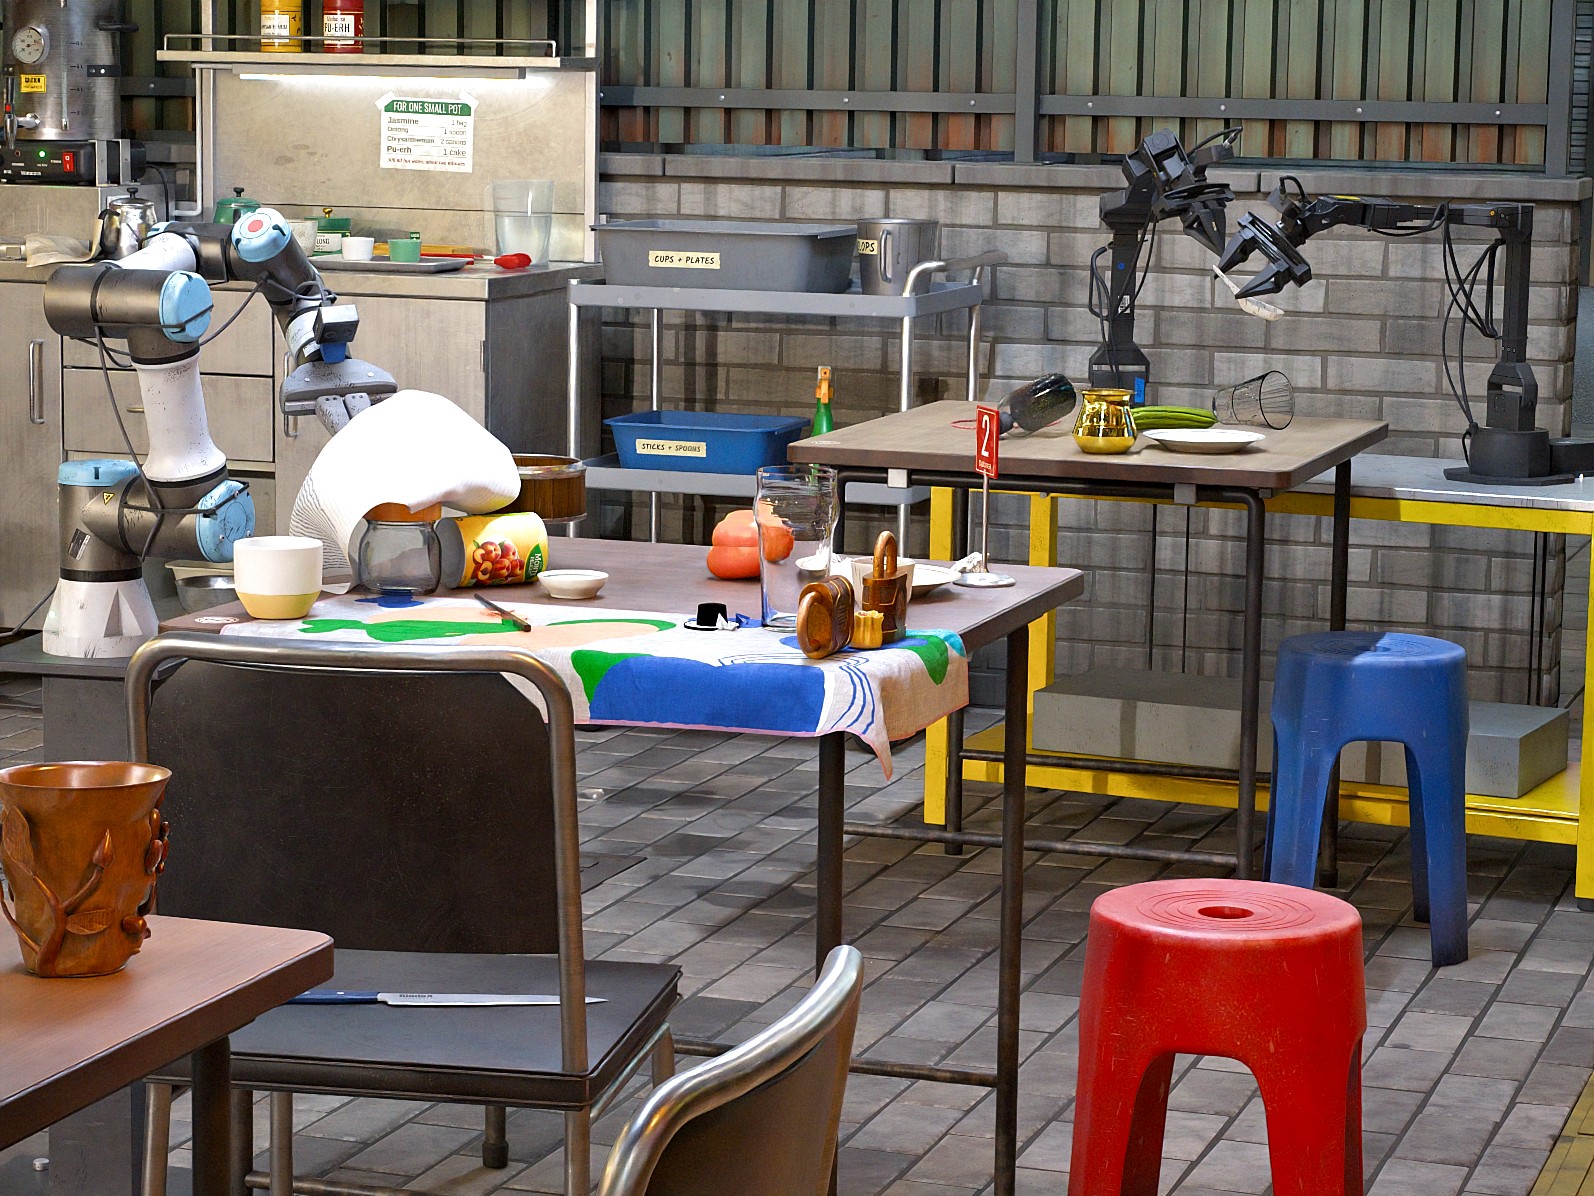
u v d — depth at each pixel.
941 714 3.652
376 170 7.863
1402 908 5.915
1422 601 7.320
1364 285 7.277
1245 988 3.741
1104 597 7.533
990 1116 4.716
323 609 3.822
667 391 7.785
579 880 3.108
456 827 3.090
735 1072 1.811
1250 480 5.267
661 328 7.602
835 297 6.999
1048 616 6.737
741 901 5.891
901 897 5.935
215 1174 2.400
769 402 7.716
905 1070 4.281
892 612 3.656
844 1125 4.674
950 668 3.684
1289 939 3.749
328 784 3.090
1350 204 5.897
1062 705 6.355
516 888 3.106
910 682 3.560
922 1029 5.133
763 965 5.489
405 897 3.110
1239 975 3.740
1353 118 7.335
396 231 7.875
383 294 7.247
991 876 6.097
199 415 4.007
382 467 3.899
